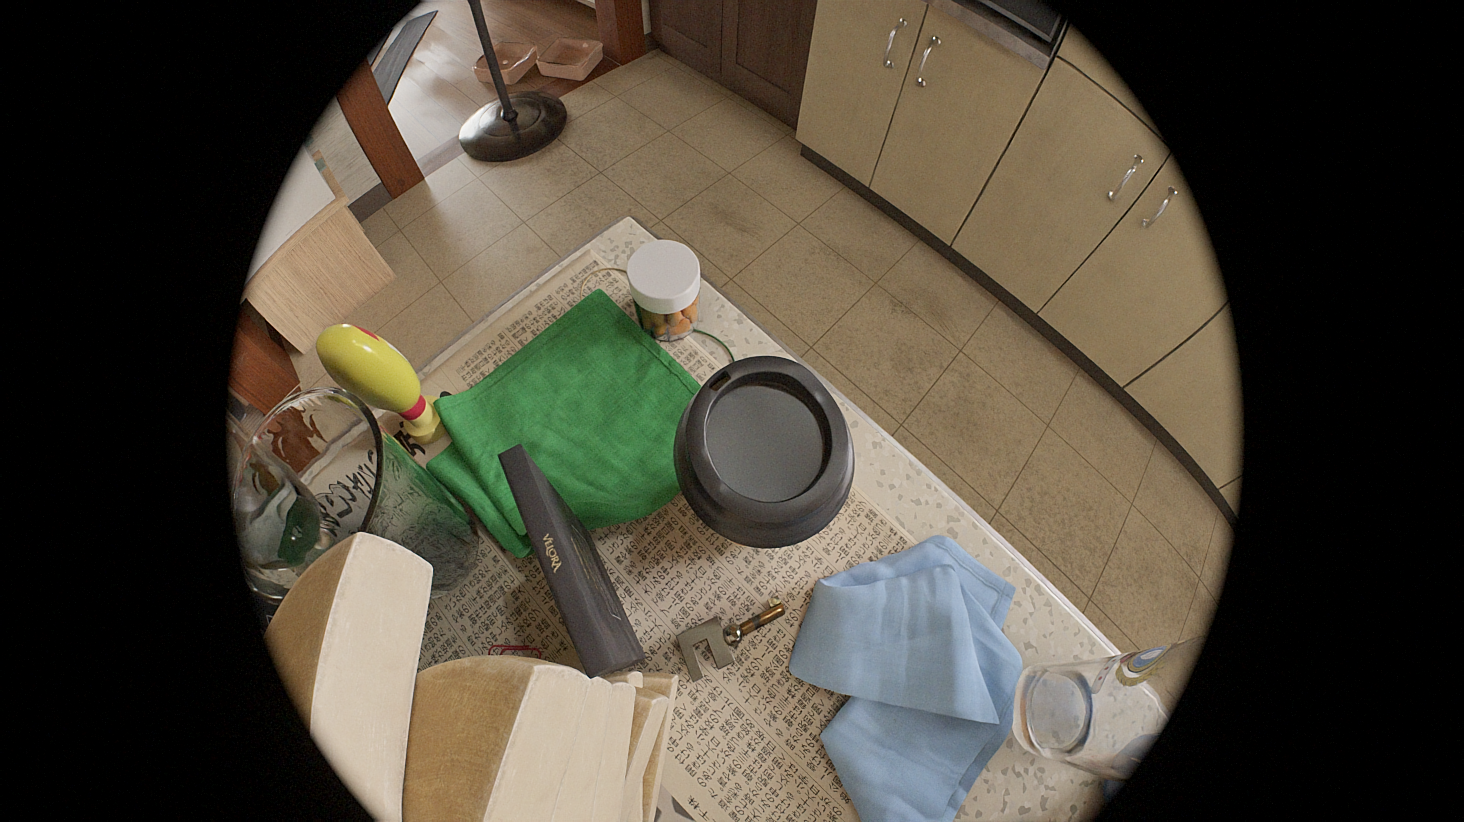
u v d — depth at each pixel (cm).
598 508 24.8
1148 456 110.6
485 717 9.9
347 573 10.1
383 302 117.2
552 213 131.6
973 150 100.7
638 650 22.5
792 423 19.3
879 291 125.8
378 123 113.0
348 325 21.2
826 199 139.0
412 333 113.6
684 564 27.4
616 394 31.0
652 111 152.9
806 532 17.9
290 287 95.8
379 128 114.3
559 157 141.7
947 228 120.0
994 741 23.5
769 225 133.3
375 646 10.2
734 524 17.7
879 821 21.3
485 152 138.9
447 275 121.4
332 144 105.6
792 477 18.5
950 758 23.5
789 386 19.8
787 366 19.2
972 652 23.5
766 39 131.1
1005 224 106.8
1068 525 102.3
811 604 25.6
